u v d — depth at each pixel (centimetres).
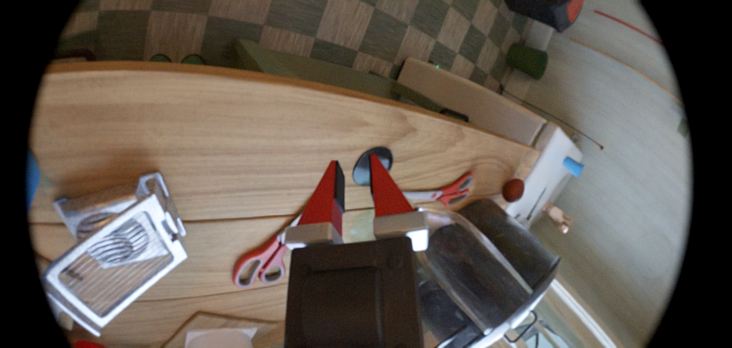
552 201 147.0
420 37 120.4
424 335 67.8
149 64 13.7
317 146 24.5
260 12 78.7
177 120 16.0
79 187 12.9
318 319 8.6
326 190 15.7
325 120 23.2
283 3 80.6
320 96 21.4
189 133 17.1
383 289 10.3
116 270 19.0
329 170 16.7
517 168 59.2
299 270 11.4
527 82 170.8
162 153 16.6
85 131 11.5
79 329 18.2
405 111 27.5
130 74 11.9
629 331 88.8
